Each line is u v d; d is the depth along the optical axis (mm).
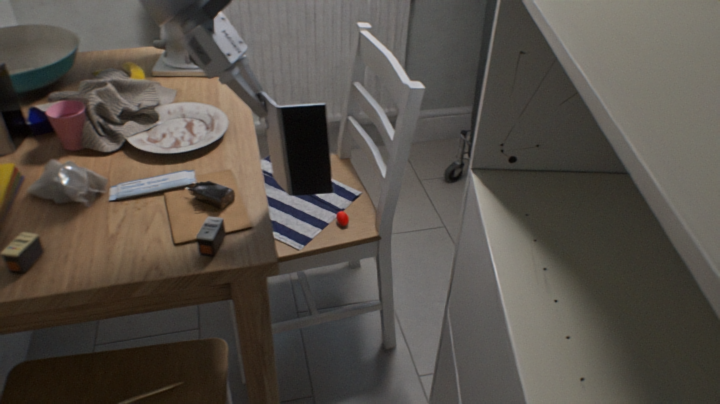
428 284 1894
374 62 1397
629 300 812
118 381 1056
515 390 731
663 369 720
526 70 942
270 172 1582
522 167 1059
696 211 374
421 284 1893
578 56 568
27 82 1224
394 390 1574
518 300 808
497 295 834
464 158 2291
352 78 1511
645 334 764
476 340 973
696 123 466
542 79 951
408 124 1223
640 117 472
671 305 806
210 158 1116
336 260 1410
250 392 1105
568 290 825
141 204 999
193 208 985
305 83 2230
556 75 946
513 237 915
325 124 873
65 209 984
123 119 1213
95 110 1158
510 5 878
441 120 2552
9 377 1059
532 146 1030
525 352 737
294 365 1632
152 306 941
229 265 883
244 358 1041
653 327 774
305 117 866
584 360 729
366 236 1389
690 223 364
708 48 590
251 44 2088
